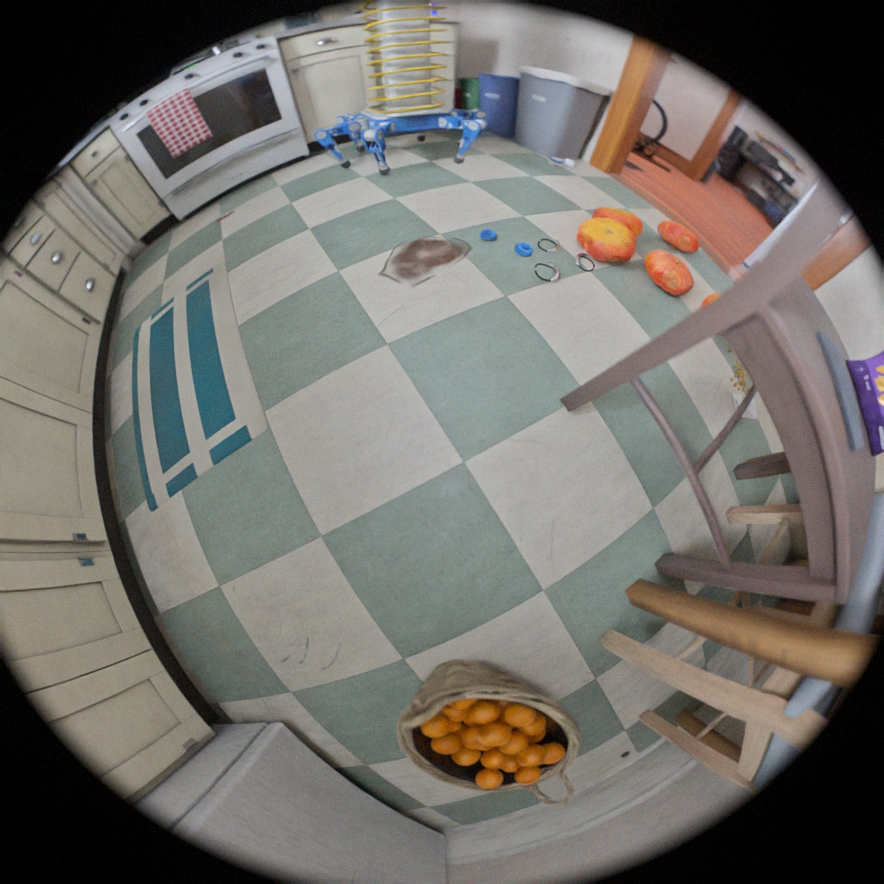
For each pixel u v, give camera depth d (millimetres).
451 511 533
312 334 609
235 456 554
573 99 429
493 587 504
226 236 724
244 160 661
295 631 482
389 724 435
